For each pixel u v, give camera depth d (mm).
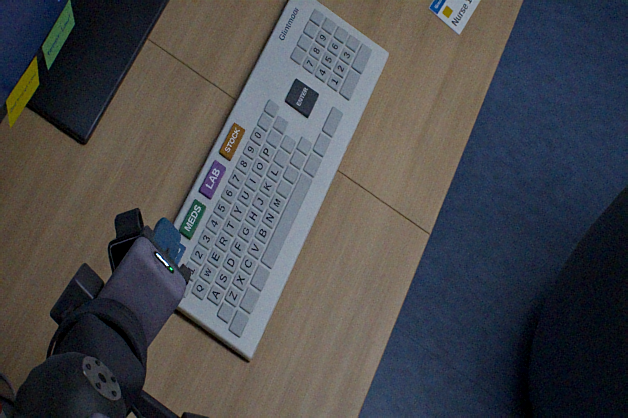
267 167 1188
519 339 2007
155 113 1206
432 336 1978
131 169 1176
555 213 2121
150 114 1204
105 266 1130
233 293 1126
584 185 2156
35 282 1110
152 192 1170
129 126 1194
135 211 840
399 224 1210
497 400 1955
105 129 1188
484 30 1329
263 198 1172
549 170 2154
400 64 1288
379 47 1277
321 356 1137
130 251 675
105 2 1233
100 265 1129
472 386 1957
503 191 2118
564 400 1720
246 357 1112
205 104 1221
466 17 1329
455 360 1969
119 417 572
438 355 1967
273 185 1179
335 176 1218
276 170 1187
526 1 2299
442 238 2056
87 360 575
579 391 1656
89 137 1173
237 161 1183
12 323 1090
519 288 2046
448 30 1319
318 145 1210
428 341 1973
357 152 1234
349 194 1212
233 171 1175
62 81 1186
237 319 1118
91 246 1135
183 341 1115
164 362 1104
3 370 1071
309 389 1121
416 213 1219
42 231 1132
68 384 555
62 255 1126
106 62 1205
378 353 1149
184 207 1150
